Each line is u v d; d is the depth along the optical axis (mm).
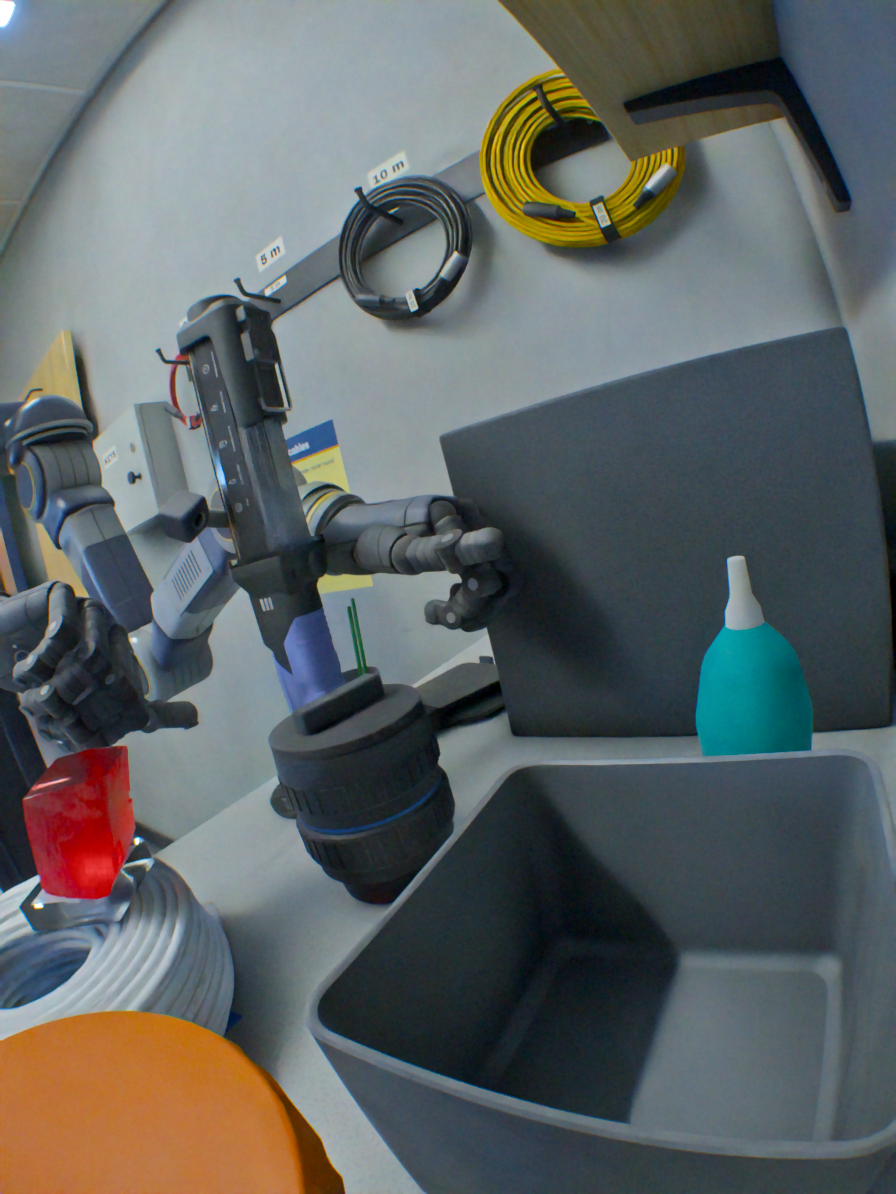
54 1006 144
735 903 166
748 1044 134
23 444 585
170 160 959
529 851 195
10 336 1682
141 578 640
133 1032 65
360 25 640
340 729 255
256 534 331
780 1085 114
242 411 307
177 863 347
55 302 1398
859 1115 70
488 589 305
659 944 185
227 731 1430
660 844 174
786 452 268
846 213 306
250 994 215
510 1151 76
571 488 344
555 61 277
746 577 227
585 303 650
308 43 697
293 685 353
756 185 486
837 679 285
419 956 136
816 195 382
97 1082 55
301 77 731
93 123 1087
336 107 723
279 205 847
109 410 1337
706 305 573
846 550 264
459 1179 93
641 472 317
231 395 306
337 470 952
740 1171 51
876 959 93
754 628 226
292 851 337
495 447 363
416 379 816
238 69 789
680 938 181
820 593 279
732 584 230
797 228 482
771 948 163
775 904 158
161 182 994
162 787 1846
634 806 175
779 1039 130
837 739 285
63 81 932
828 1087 105
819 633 285
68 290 1334
